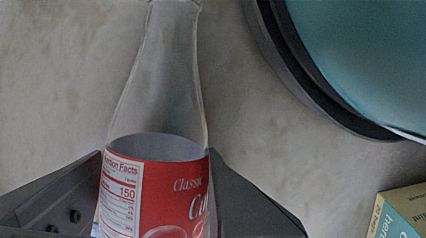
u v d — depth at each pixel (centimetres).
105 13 12.1
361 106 9.9
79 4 11.7
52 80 13.6
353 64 7.6
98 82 13.9
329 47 8.3
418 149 15.8
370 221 18.6
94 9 11.9
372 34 5.6
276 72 13.4
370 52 6.3
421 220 13.1
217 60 13.5
